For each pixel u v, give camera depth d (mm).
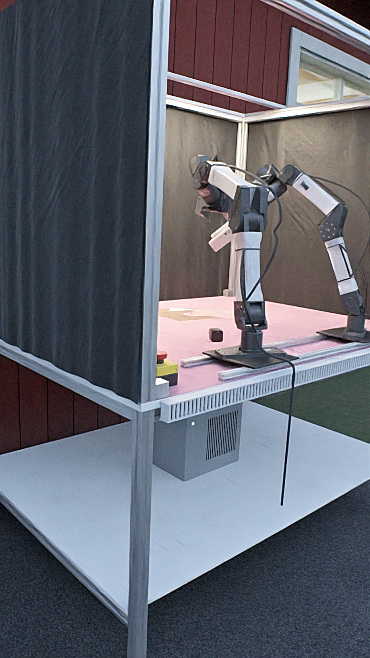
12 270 1547
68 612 1592
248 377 1377
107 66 1099
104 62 1103
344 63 3671
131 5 1020
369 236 1828
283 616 1616
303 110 2454
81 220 1235
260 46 3098
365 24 3807
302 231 2577
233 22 2923
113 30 1075
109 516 1721
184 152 2555
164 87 1035
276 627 1569
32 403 2480
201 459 2018
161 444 2054
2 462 2059
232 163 2782
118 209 1123
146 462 1207
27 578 1736
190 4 2692
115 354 1187
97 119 1138
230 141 2746
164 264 2588
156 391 1169
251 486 1964
